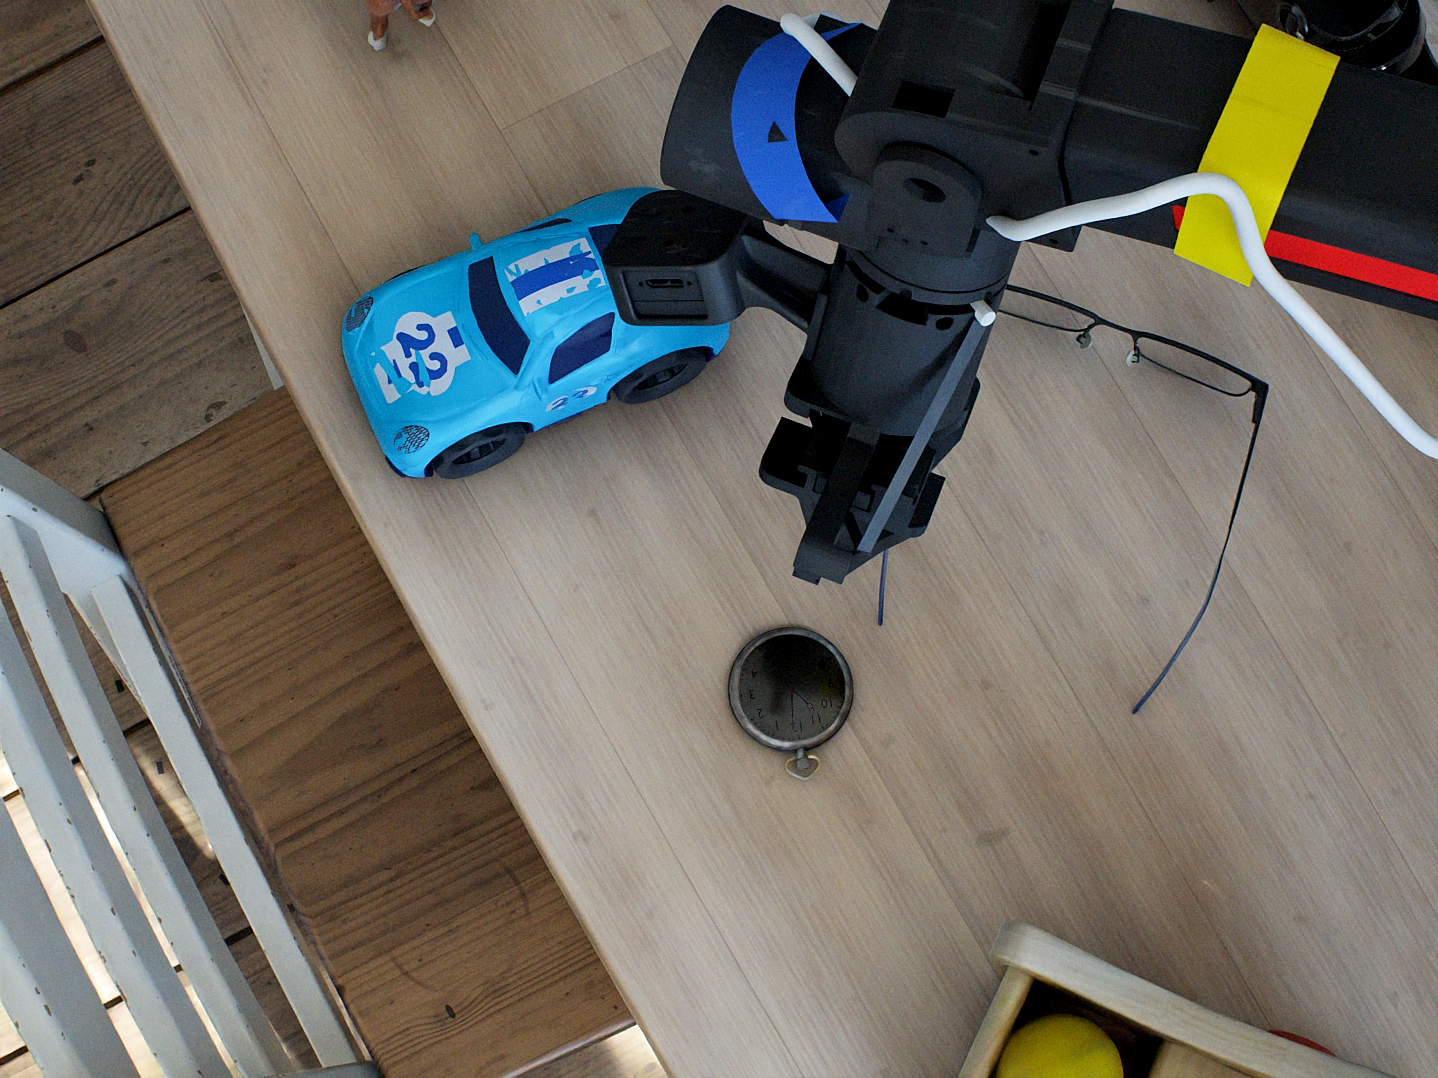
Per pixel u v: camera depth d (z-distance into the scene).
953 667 0.927
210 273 1.750
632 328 0.893
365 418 0.942
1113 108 0.615
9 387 1.718
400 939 1.176
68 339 1.730
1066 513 0.946
